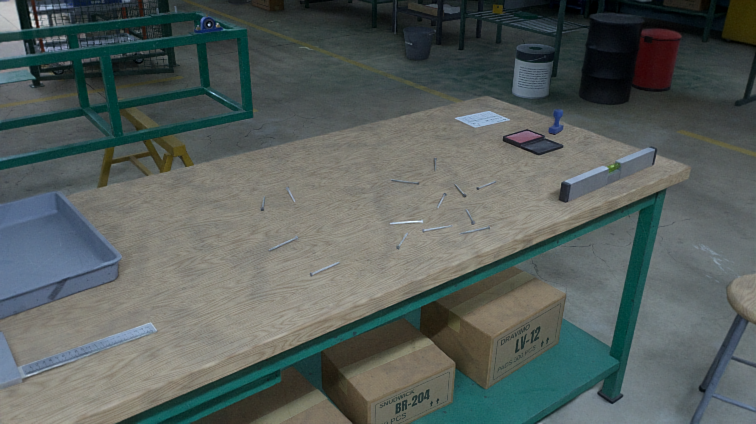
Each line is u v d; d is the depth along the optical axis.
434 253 1.433
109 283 1.313
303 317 1.222
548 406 1.992
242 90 3.299
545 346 2.199
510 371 2.104
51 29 3.126
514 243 1.499
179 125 3.147
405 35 6.232
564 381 2.089
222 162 1.858
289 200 1.651
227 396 1.280
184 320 1.209
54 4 5.781
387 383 1.849
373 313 1.367
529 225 1.552
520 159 1.907
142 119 3.328
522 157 1.921
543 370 2.133
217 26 3.094
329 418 1.769
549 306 2.118
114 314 1.222
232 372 1.138
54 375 1.074
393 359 1.939
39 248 1.425
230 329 1.187
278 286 1.311
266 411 1.789
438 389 1.931
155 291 1.290
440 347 2.165
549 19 6.269
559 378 2.101
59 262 1.376
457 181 1.766
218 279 1.331
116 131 2.978
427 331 2.195
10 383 1.047
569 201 1.668
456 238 1.492
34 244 1.439
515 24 6.021
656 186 1.799
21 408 1.008
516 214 1.601
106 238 1.471
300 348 1.278
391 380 1.860
